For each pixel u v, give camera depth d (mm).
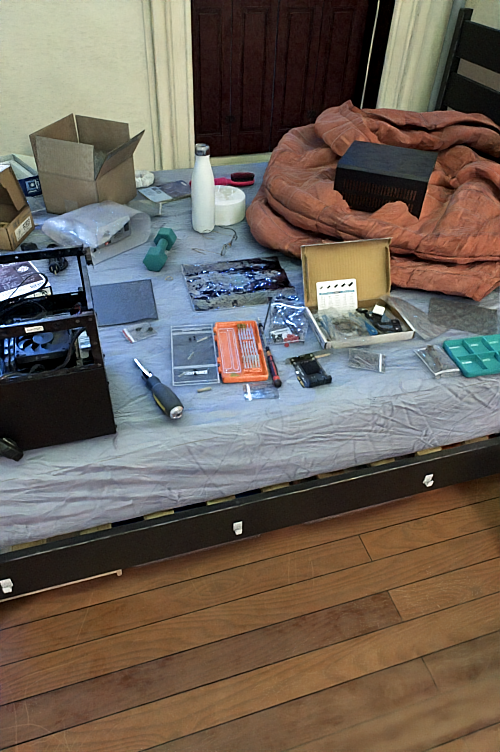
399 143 1885
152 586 1389
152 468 1073
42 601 1351
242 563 1445
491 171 1509
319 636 1310
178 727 1158
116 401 1110
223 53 2211
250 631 1313
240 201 1681
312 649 1287
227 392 1141
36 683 1212
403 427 1243
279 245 1507
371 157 1529
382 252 1360
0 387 876
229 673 1241
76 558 1139
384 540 1512
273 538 1504
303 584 1407
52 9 1793
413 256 1488
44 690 1202
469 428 1328
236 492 1218
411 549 1494
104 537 1122
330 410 1133
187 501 1181
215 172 2025
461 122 1979
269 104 2398
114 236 1585
